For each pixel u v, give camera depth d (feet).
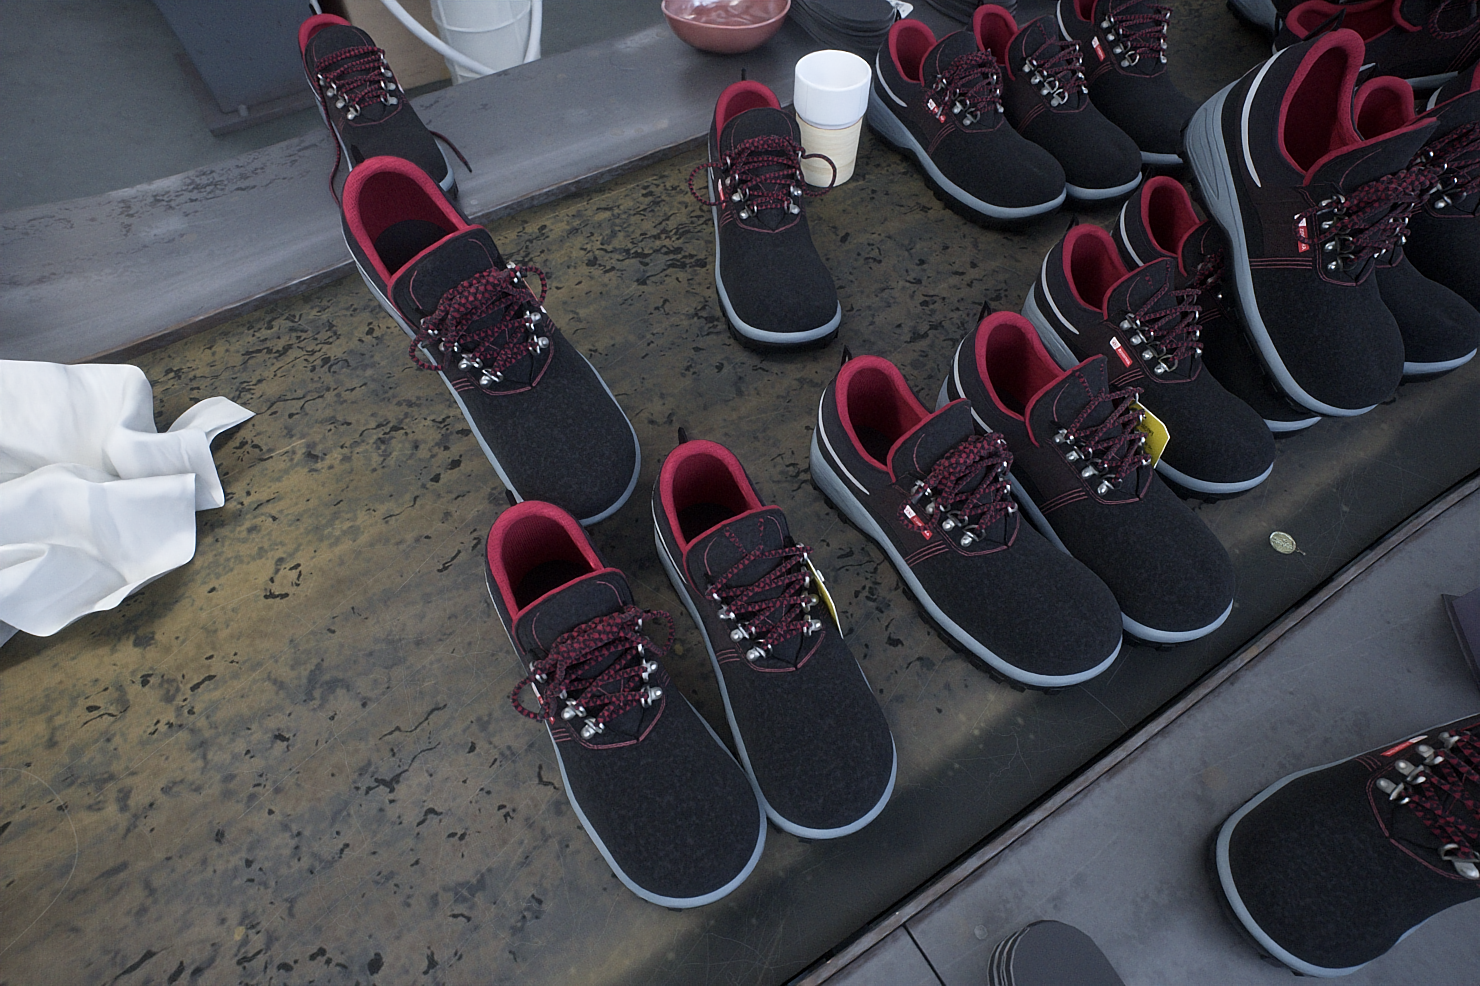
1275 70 2.039
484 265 1.838
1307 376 2.191
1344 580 2.193
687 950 1.735
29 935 1.755
